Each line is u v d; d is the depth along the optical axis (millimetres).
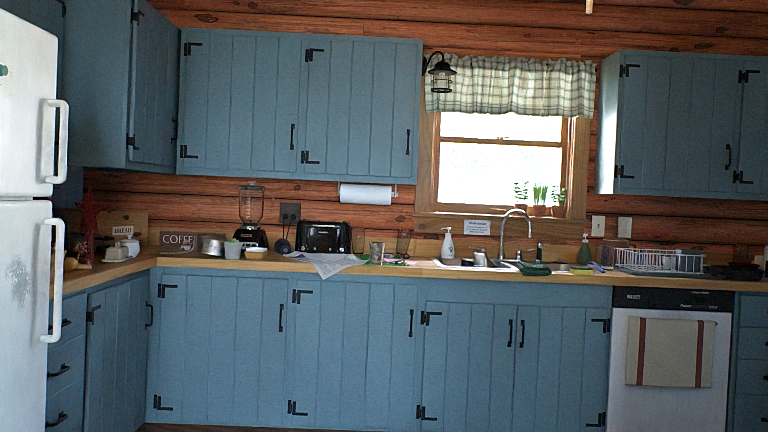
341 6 3771
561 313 3202
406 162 3461
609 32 3820
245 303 3173
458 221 3787
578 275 3175
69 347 2316
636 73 3473
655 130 3482
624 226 3804
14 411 1769
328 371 3188
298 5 3768
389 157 3459
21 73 1730
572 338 3206
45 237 1894
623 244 3640
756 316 3221
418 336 3213
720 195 3517
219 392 3180
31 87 1782
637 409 3244
